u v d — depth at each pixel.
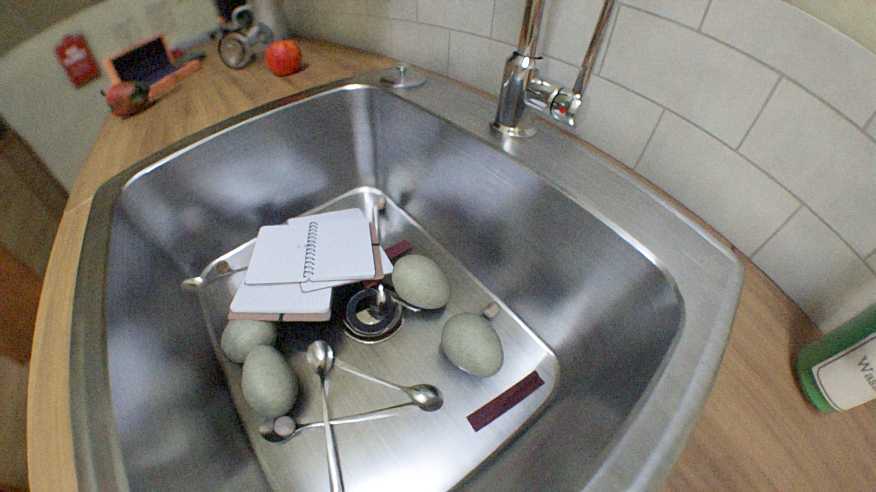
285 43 0.412
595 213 0.216
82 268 0.194
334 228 0.417
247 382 0.263
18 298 0.826
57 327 0.162
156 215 0.326
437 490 0.247
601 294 0.241
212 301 0.387
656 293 0.187
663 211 0.216
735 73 0.131
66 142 1.181
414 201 0.444
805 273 0.133
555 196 0.242
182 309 0.314
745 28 0.106
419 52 0.423
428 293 0.334
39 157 1.097
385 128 0.415
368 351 0.341
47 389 0.130
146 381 0.178
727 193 0.180
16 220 0.808
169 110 0.424
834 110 0.076
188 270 0.387
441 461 0.264
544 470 0.152
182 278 0.364
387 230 0.458
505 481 0.182
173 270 0.347
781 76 0.101
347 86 0.390
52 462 0.102
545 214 0.260
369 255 0.380
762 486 0.081
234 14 0.545
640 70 0.198
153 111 0.439
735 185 0.171
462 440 0.276
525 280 0.322
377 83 0.390
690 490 0.093
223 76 0.515
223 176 0.365
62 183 1.289
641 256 0.194
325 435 0.273
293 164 0.421
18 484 0.600
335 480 0.247
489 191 0.308
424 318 0.365
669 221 0.208
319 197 0.487
